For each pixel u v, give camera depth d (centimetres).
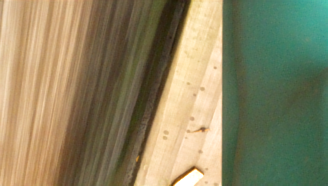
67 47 38.2
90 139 61.7
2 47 25.5
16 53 27.1
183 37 23.8
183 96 25.3
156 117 26.4
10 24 25.3
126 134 98.4
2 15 24.2
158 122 26.3
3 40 25.3
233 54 5.1
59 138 45.0
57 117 42.3
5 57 26.2
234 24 5.1
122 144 98.8
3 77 26.8
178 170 27.6
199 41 23.7
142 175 28.3
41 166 38.0
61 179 50.6
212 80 24.5
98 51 45.2
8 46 26.0
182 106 25.6
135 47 71.1
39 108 33.1
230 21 5.4
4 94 27.7
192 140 26.5
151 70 104.8
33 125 33.3
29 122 32.5
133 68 74.8
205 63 24.2
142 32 71.3
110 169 97.8
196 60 24.2
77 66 41.8
